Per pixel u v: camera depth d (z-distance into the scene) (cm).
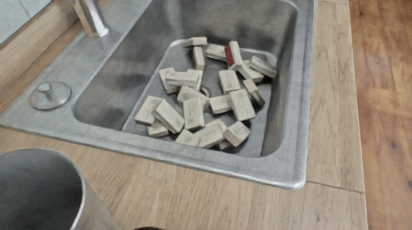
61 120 43.2
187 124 61.1
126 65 60.0
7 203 23.3
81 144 40.7
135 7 63.6
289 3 66.3
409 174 136.5
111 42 55.5
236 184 37.2
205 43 74.3
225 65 76.5
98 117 53.3
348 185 37.3
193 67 75.8
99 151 40.1
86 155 39.7
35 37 50.9
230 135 54.8
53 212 28.3
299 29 59.0
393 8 231.5
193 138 55.6
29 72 50.2
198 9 74.0
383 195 129.6
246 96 63.1
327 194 36.4
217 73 74.5
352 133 42.6
